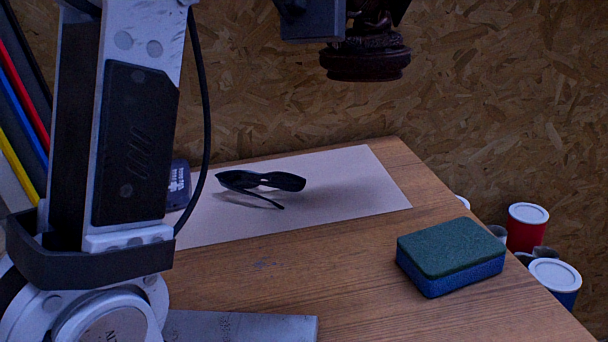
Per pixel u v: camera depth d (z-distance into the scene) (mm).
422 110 705
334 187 560
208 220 518
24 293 168
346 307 360
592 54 706
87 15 188
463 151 764
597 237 955
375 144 683
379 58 396
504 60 683
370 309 355
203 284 409
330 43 416
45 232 192
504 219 873
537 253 753
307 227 481
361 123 697
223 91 628
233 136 669
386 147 667
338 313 355
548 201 868
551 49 688
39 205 207
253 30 591
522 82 710
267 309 369
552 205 876
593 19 673
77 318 168
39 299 163
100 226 173
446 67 672
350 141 711
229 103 640
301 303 371
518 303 343
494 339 314
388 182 556
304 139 694
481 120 736
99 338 175
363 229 465
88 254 165
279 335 325
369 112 689
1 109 464
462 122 731
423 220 468
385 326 337
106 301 176
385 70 404
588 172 845
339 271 405
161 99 181
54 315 168
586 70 720
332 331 338
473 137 751
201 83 253
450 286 358
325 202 526
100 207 170
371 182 561
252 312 367
